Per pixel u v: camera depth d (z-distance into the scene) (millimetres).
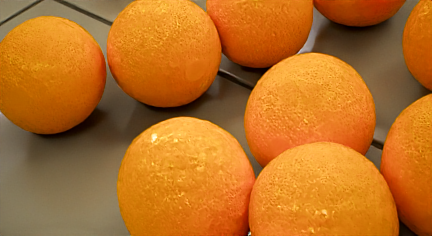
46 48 533
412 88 572
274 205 411
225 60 624
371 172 420
